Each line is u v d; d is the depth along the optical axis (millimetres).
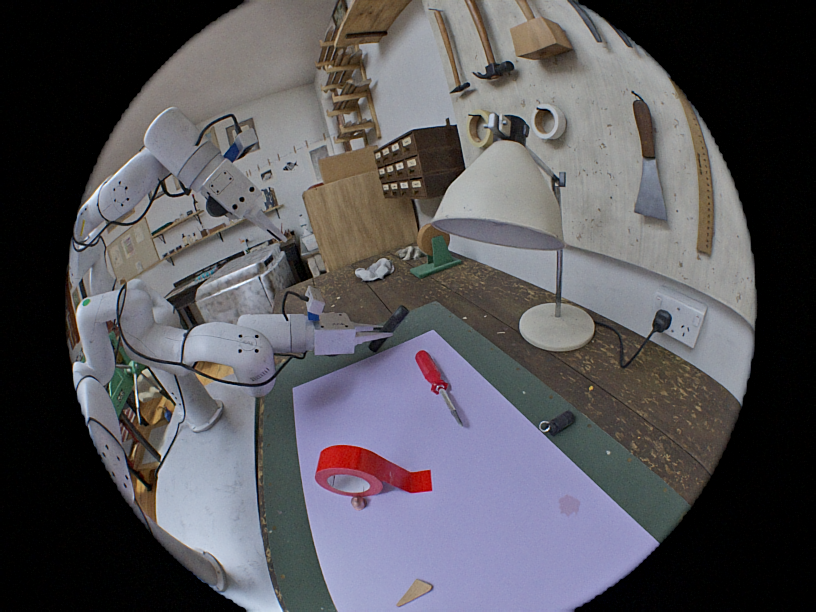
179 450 460
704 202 215
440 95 770
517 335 559
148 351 322
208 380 2264
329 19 1233
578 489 248
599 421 326
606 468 256
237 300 1695
